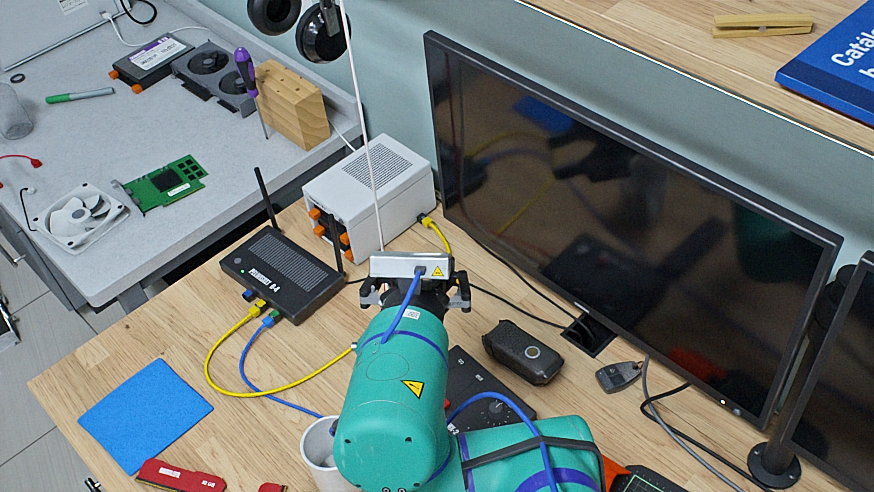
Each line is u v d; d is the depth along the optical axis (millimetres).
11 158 1621
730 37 644
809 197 951
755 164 982
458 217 1220
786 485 1093
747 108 944
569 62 1118
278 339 1339
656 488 1110
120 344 1360
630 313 1033
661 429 1172
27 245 2109
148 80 1736
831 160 901
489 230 1175
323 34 1038
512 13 1146
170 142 1613
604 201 942
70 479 2034
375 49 1469
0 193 1552
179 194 1501
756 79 607
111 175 1561
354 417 761
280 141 1587
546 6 722
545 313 1328
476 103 1018
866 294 741
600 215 963
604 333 1315
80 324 2369
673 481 1118
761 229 789
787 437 944
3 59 1811
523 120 968
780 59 620
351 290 1396
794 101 592
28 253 2172
